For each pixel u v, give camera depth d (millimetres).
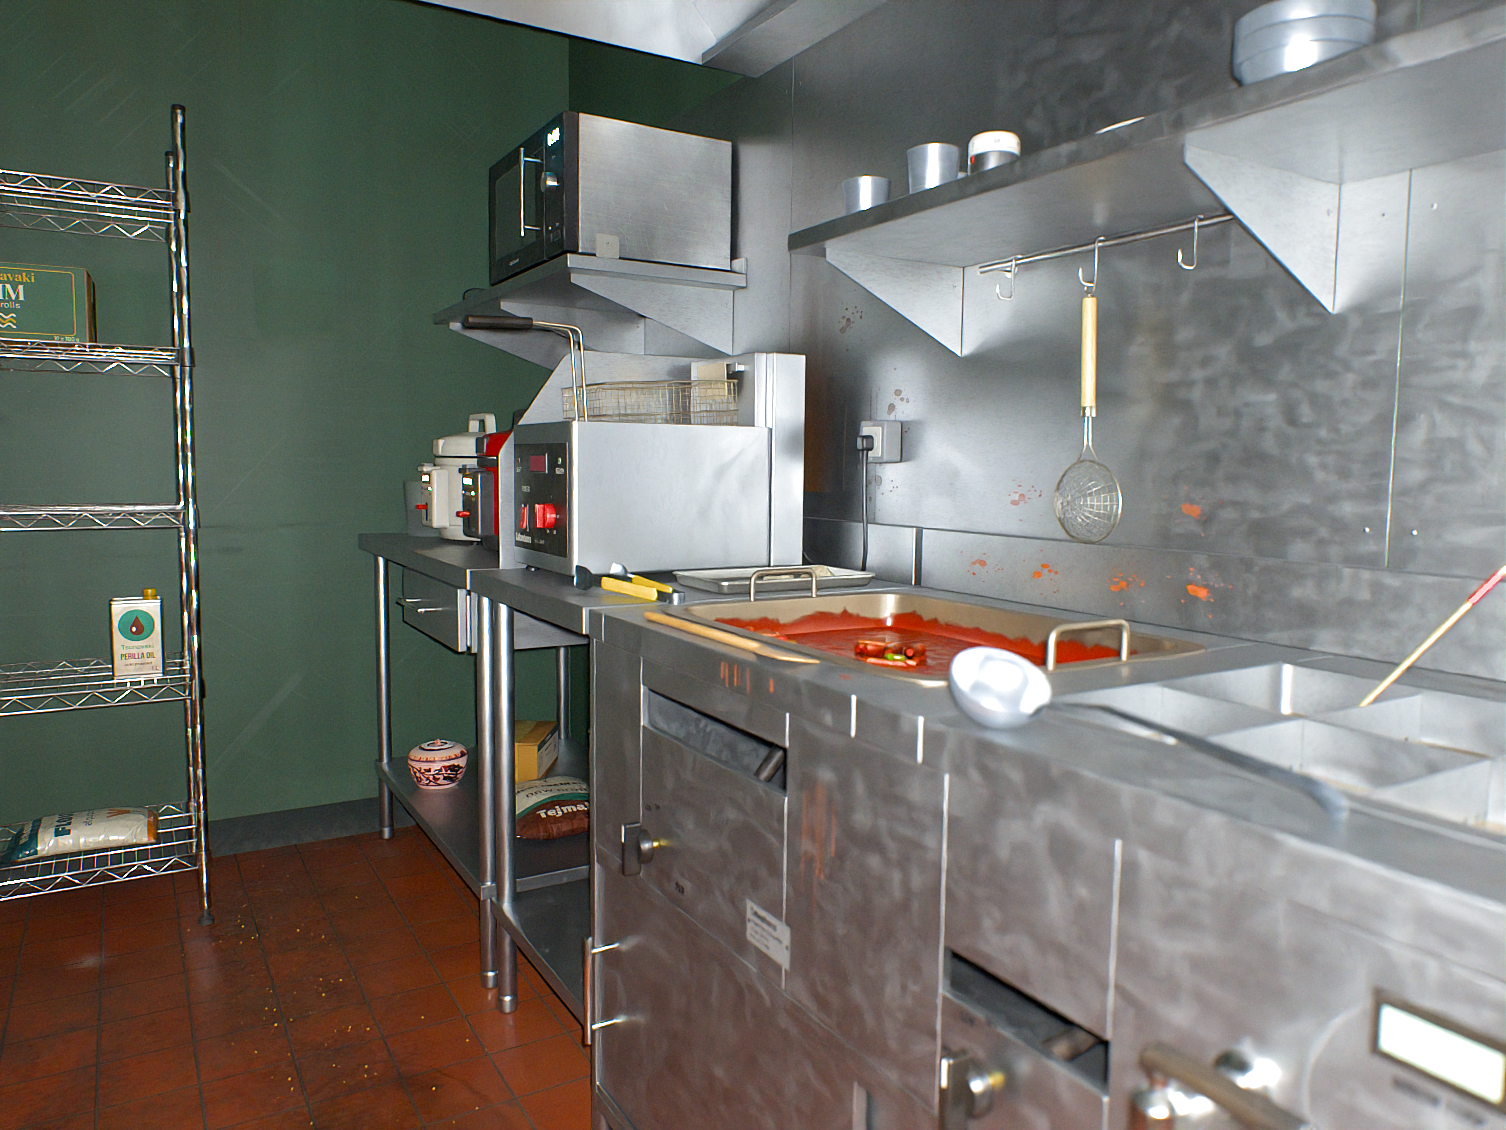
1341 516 1176
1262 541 1260
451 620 2097
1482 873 535
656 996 1343
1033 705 842
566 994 1669
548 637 2152
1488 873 535
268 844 2835
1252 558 1251
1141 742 776
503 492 1989
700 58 2124
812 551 2047
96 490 2565
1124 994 695
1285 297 1223
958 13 1674
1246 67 988
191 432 2275
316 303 2789
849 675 1025
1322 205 1149
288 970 2161
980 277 1654
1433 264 1083
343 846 2860
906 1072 897
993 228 1405
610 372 2081
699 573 1787
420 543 2563
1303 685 1084
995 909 798
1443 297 1076
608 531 1747
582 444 1711
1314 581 1185
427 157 2905
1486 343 1044
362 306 2849
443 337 2968
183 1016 1974
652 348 2669
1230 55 1271
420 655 3007
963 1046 834
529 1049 1884
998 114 1607
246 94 2663
